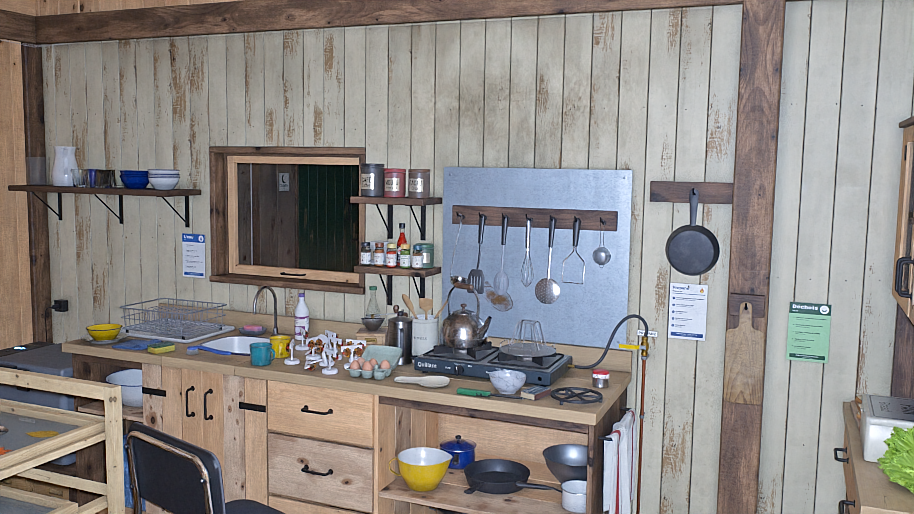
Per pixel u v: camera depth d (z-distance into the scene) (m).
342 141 3.699
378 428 3.100
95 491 2.159
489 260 3.459
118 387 2.087
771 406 3.089
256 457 3.308
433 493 3.119
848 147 2.907
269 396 3.255
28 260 4.387
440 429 3.625
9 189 4.206
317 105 3.732
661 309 3.215
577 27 3.239
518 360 3.166
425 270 3.430
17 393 3.862
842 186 2.926
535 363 3.128
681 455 3.238
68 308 4.453
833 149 2.927
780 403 3.076
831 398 3.005
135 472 2.715
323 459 3.183
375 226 3.674
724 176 3.078
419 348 3.471
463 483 3.221
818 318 2.994
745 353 2.925
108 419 2.085
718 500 3.100
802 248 2.997
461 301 3.526
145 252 4.206
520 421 2.870
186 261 4.103
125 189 3.907
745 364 2.922
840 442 3.007
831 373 2.997
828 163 2.937
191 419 3.421
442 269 3.547
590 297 3.304
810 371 3.025
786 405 3.068
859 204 2.910
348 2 3.588
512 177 3.385
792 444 3.073
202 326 4.023
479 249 3.391
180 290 4.141
